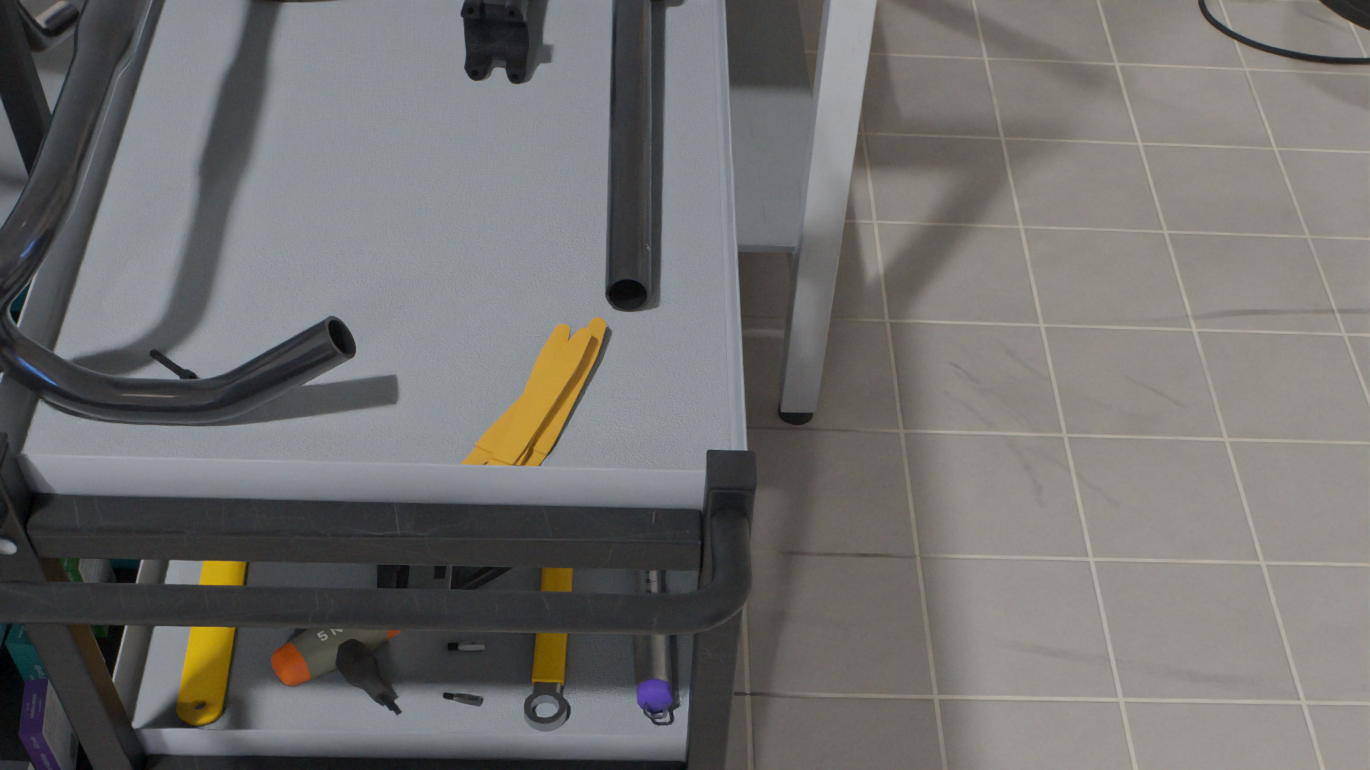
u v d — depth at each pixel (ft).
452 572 3.602
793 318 5.927
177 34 3.470
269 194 3.174
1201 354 6.778
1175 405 6.584
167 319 2.947
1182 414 6.555
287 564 3.651
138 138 3.252
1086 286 6.992
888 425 6.414
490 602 2.418
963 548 6.053
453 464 2.644
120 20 2.759
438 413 2.848
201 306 2.973
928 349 6.692
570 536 2.679
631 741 3.327
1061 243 7.156
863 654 5.727
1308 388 6.694
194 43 3.454
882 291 6.890
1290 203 7.429
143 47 3.435
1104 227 7.241
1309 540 6.186
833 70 5.091
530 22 3.578
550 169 3.274
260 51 3.452
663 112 3.411
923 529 6.097
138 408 2.746
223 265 3.043
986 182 7.383
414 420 2.834
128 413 2.752
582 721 3.446
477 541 2.674
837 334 6.712
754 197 5.971
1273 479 6.368
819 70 5.153
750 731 5.501
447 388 2.886
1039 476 6.299
